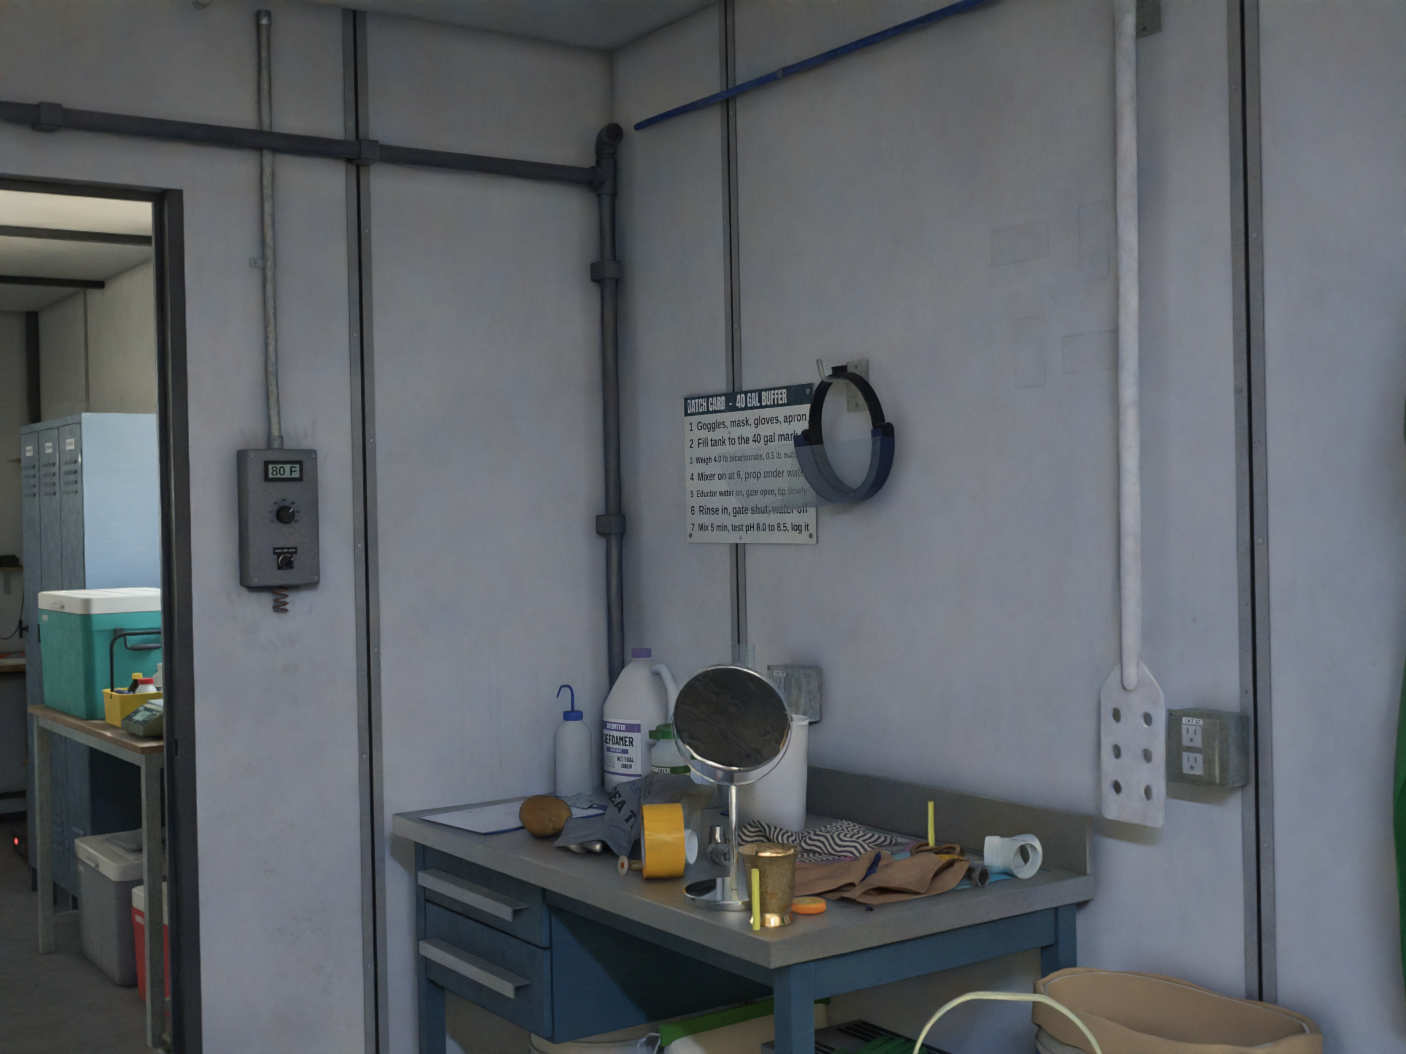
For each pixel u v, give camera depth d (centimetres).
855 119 298.6
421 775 339.6
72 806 589.9
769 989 304.6
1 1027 471.6
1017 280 266.5
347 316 331.2
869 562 297.9
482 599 347.8
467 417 346.0
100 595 512.9
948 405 280.2
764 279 321.9
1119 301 241.1
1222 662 235.3
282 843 322.9
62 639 525.7
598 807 317.9
